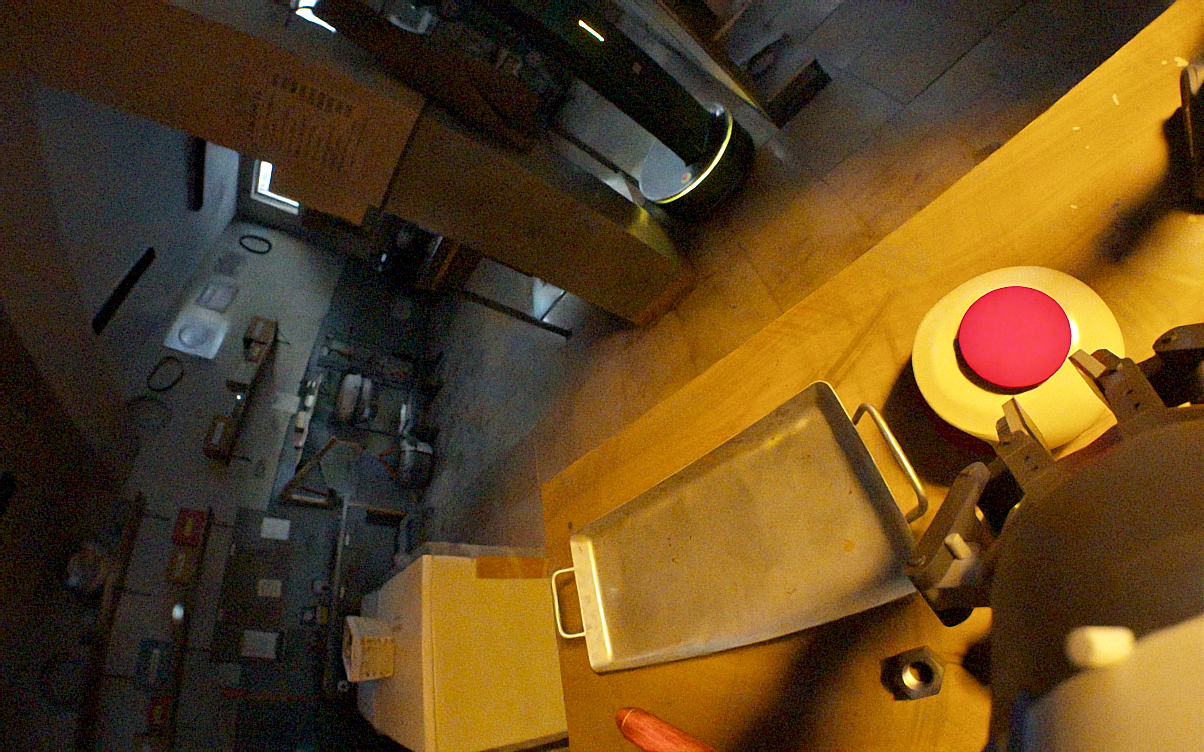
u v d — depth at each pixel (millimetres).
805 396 310
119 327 2474
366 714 1308
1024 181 209
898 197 1038
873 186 1113
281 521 3231
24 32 411
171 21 582
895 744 192
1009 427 119
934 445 239
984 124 830
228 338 3702
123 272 2315
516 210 1293
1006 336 162
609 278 1610
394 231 4988
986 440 176
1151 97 130
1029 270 169
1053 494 50
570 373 2317
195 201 3095
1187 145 110
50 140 1131
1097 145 165
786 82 1317
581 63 1143
